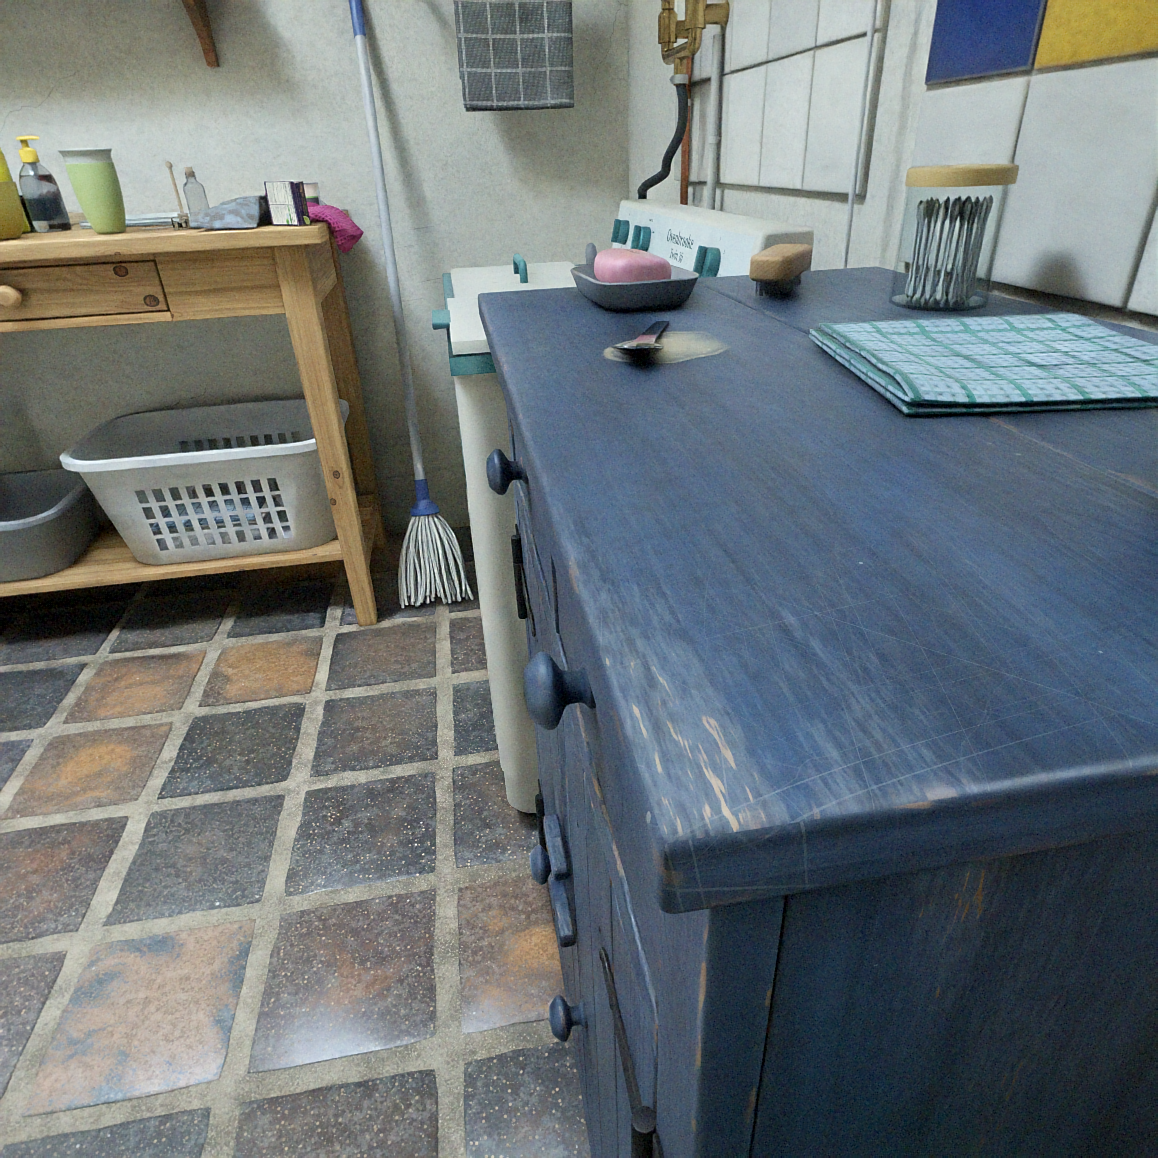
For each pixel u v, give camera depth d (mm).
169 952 1072
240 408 1912
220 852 1225
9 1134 877
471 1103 885
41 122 1655
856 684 183
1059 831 162
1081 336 446
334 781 1360
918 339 457
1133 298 525
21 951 1085
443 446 2150
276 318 1920
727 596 221
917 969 212
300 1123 874
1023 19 592
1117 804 160
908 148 770
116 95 1655
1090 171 547
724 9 1145
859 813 150
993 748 162
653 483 298
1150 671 183
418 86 1737
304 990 1015
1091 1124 283
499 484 612
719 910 184
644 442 341
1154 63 490
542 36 1623
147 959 1064
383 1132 862
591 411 385
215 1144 860
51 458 1991
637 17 1661
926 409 355
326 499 1756
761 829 147
